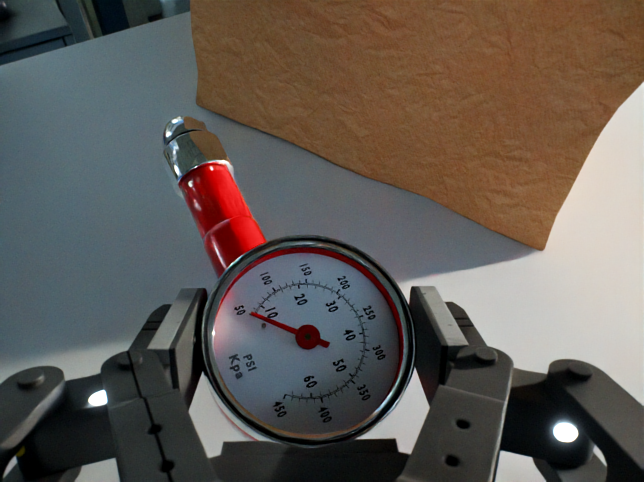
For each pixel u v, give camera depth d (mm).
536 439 106
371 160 309
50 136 334
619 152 348
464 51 232
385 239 292
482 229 299
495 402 88
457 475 72
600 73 209
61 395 101
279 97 315
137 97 364
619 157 344
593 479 102
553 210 271
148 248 281
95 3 687
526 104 236
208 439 219
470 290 272
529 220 281
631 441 85
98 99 360
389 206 308
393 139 290
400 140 288
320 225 296
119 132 339
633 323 263
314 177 320
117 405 94
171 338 119
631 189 326
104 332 248
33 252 276
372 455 84
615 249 294
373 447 87
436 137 273
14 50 570
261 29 287
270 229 293
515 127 249
